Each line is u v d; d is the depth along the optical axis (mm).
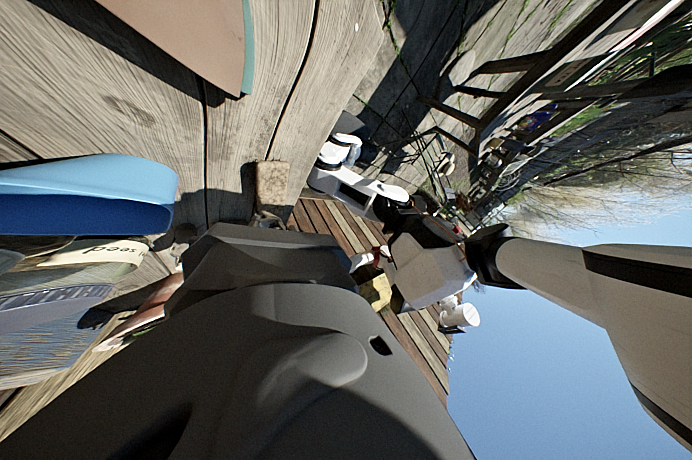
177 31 104
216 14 105
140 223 150
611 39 761
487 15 944
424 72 992
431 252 389
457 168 3214
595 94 774
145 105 139
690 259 83
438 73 1054
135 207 156
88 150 148
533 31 1287
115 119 139
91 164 128
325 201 1434
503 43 1186
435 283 370
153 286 321
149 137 152
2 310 148
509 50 1283
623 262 92
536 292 166
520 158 2562
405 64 881
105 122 139
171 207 144
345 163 1010
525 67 1093
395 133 1428
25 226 120
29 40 115
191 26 105
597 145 9678
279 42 147
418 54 867
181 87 139
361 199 661
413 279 442
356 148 933
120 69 126
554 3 1205
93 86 128
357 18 164
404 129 1439
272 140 249
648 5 629
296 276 68
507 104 724
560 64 674
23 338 239
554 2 1198
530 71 714
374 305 647
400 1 658
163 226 156
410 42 793
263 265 68
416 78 1007
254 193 304
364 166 1594
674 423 96
